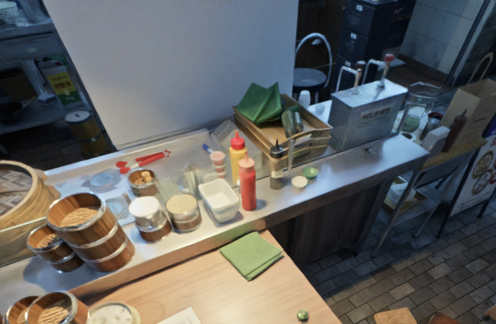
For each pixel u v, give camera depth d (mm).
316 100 2051
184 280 1003
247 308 937
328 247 1865
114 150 2893
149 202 937
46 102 2868
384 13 2183
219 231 1022
